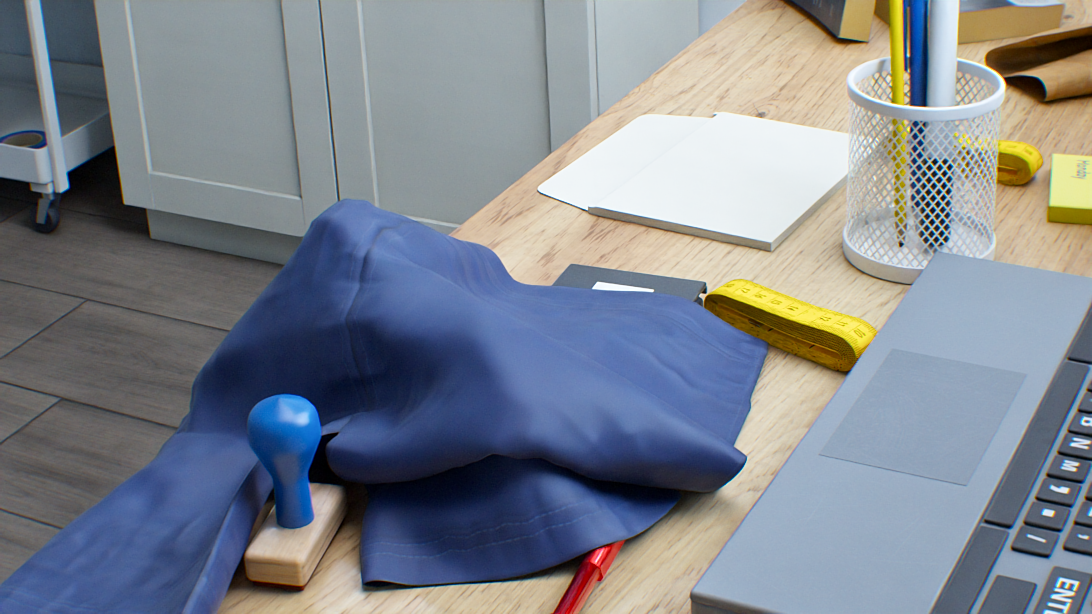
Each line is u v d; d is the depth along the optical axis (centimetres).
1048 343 84.9
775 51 128.7
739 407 85.3
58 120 279.4
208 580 70.5
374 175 254.2
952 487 74.6
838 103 119.3
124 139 273.0
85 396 241.4
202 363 248.1
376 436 77.4
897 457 76.8
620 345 86.2
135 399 240.1
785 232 101.4
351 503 80.0
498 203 107.6
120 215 293.6
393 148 251.3
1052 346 84.6
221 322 258.6
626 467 75.9
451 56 240.5
